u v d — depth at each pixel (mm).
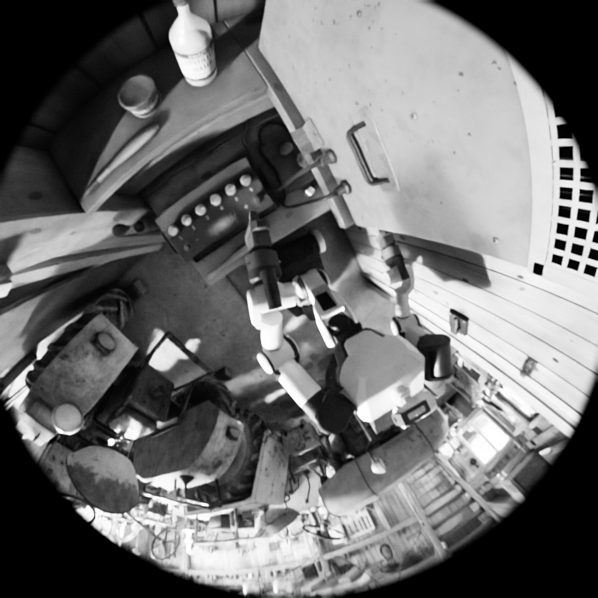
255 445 1521
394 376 496
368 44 118
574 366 284
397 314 842
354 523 3005
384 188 273
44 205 195
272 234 807
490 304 624
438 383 3684
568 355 307
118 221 511
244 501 1068
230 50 247
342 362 643
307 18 132
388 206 296
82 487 395
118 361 744
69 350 553
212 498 1159
